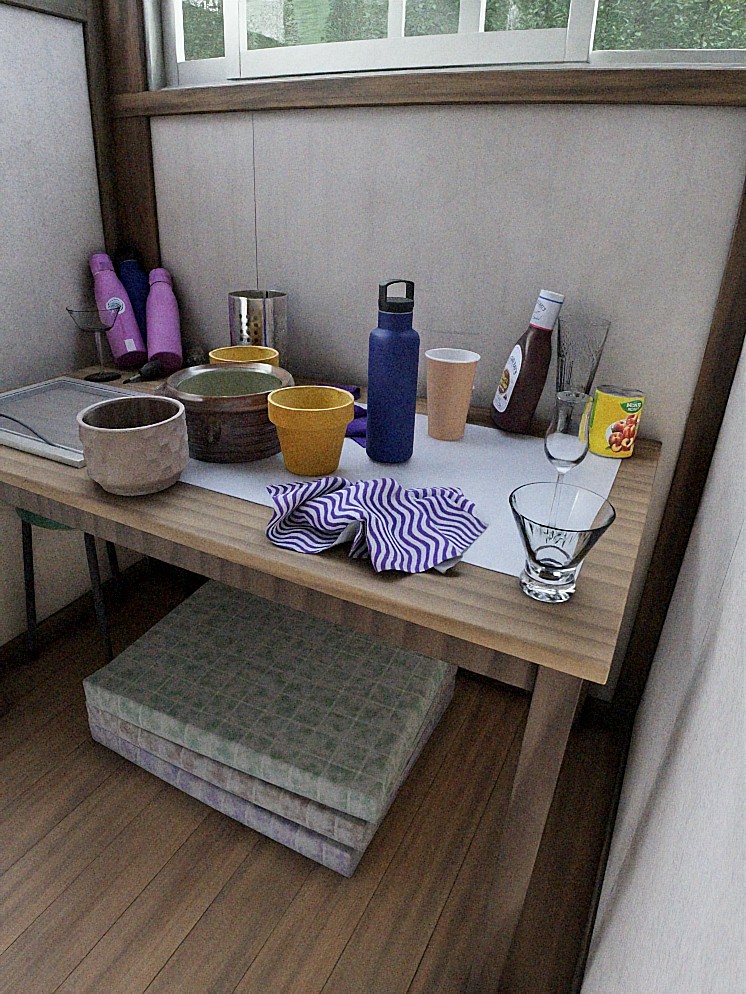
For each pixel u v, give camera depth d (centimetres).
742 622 46.7
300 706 114.6
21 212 124.9
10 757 123.1
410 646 68.2
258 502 81.7
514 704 142.6
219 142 128.2
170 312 137.7
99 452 78.4
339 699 116.6
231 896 100.2
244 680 120.2
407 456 94.9
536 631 59.5
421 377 127.2
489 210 109.1
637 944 51.7
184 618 136.9
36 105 121.7
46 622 154.0
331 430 85.9
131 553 176.9
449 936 95.6
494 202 108.2
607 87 92.5
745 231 91.7
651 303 102.7
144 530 78.0
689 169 93.0
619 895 73.2
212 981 88.3
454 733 134.3
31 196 125.9
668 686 84.7
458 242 113.7
